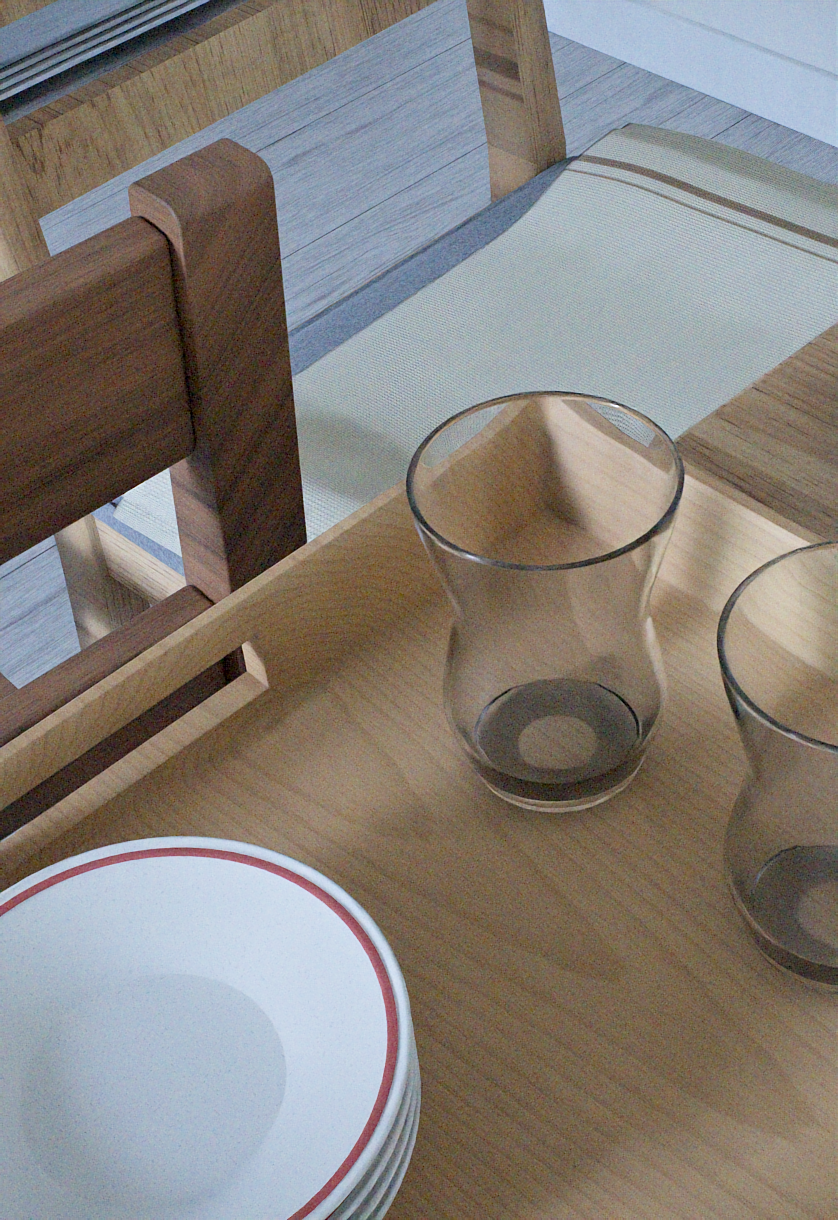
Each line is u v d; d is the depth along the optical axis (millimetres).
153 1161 379
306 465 968
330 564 493
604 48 2290
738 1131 404
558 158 1270
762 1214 390
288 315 1952
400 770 485
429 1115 413
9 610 1662
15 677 1601
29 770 449
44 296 485
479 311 1100
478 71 1243
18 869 463
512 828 469
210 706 496
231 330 532
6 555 529
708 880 453
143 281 504
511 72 1221
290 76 1102
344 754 491
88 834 475
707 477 499
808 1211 390
